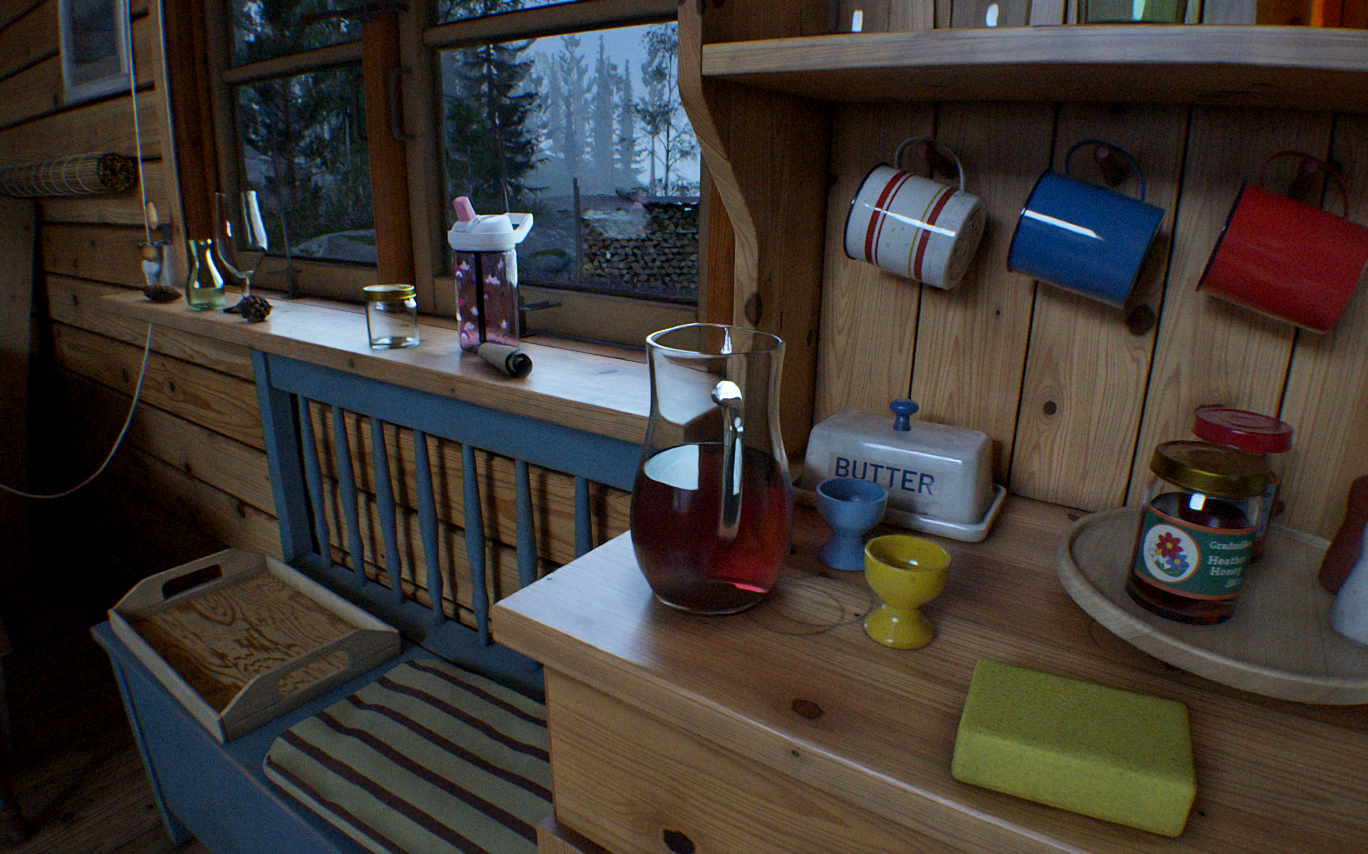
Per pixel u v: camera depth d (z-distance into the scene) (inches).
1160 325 22.75
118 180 59.16
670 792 18.05
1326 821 12.31
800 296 27.36
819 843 15.89
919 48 17.06
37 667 68.45
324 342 38.42
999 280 25.03
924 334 26.85
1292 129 19.53
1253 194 18.23
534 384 31.33
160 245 57.95
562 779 20.32
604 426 28.60
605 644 17.65
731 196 23.18
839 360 28.86
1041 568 21.52
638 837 19.18
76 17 60.83
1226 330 21.76
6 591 81.08
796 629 18.40
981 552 22.41
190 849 50.44
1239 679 14.62
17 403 78.83
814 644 17.82
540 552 42.95
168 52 53.00
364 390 45.10
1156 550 16.61
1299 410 21.16
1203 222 21.39
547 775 33.16
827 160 27.12
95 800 53.63
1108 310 23.45
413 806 31.14
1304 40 13.08
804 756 14.78
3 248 74.78
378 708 37.17
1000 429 26.24
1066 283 21.19
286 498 53.77
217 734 36.36
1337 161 19.12
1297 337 20.77
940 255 22.40
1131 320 23.15
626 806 19.11
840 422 25.62
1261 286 18.25
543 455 37.96
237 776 38.14
